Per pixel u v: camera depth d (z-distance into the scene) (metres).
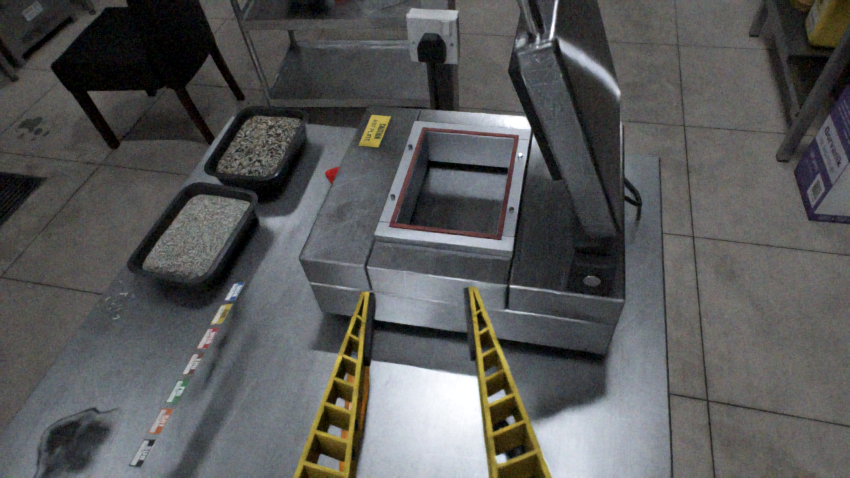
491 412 0.165
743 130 2.222
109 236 2.099
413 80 2.348
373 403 0.679
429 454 0.635
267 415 0.679
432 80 0.979
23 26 2.881
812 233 1.876
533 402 0.666
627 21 2.793
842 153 1.747
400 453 0.638
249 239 0.865
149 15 1.929
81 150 2.441
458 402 0.672
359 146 0.778
